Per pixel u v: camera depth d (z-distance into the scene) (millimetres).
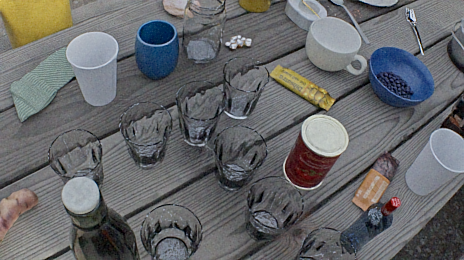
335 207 638
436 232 1472
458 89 865
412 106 803
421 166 634
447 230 1485
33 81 659
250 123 708
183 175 628
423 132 765
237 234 586
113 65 618
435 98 831
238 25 856
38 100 646
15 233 523
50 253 521
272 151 681
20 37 949
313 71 811
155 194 602
